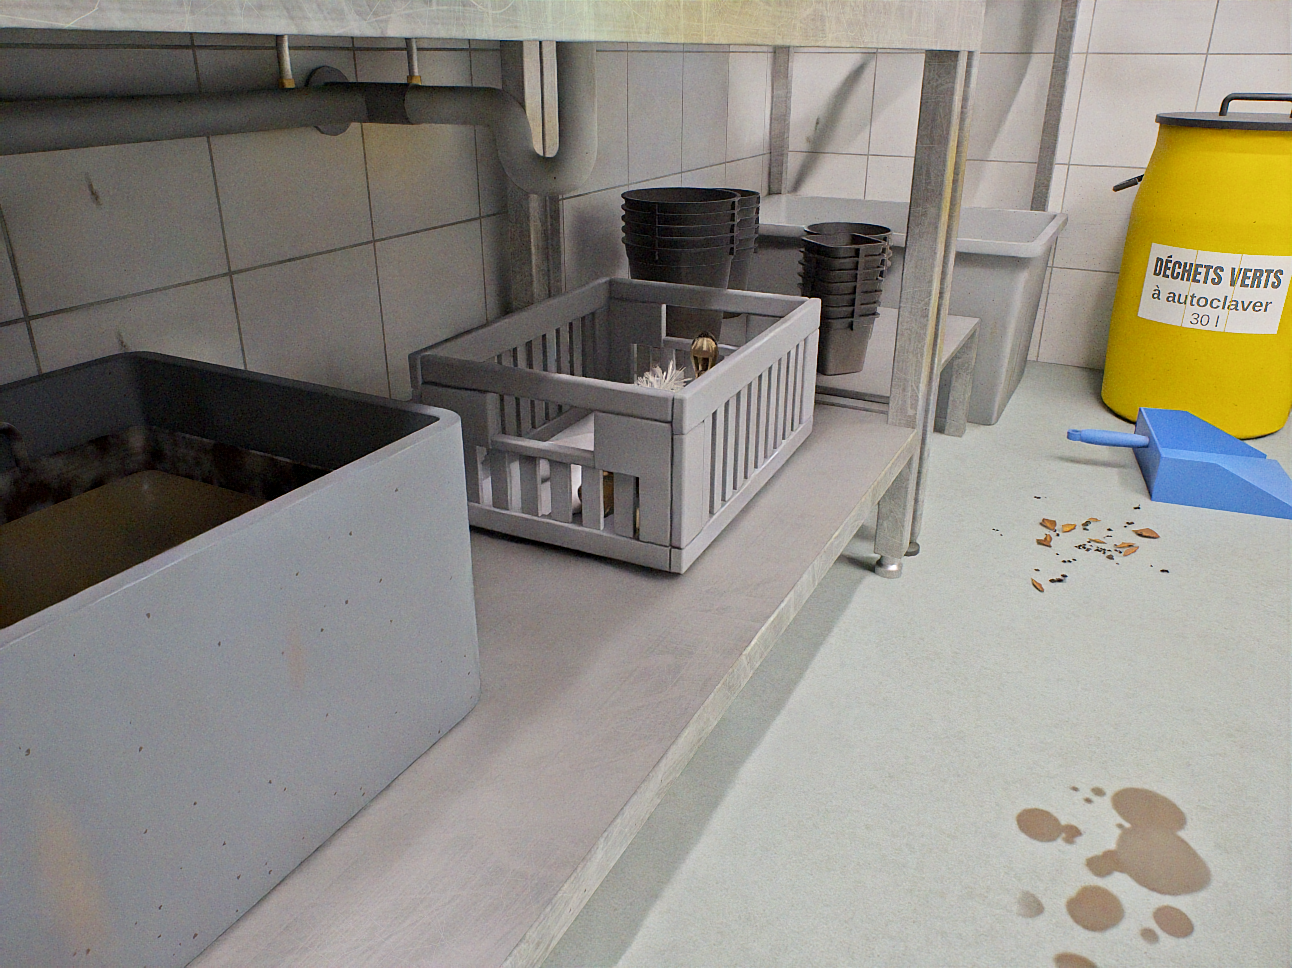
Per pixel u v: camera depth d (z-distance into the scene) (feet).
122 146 2.708
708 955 2.313
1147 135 6.043
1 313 2.504
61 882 1.280
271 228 3.210
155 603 1.330
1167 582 3.960
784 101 6.729
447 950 1.543
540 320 3.291
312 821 1.696
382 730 1.824
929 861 2.585
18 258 2.516
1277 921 2.410
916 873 2.547
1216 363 5.230
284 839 1.642
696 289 3.543
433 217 3.907
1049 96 5.983
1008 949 2.331
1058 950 2.329
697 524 2.641
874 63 6.624
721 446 2.739
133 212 2.772
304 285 3.379
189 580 1.373
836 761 2.949
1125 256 5.587
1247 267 5.013
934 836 2.668
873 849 2.623
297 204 3.287
